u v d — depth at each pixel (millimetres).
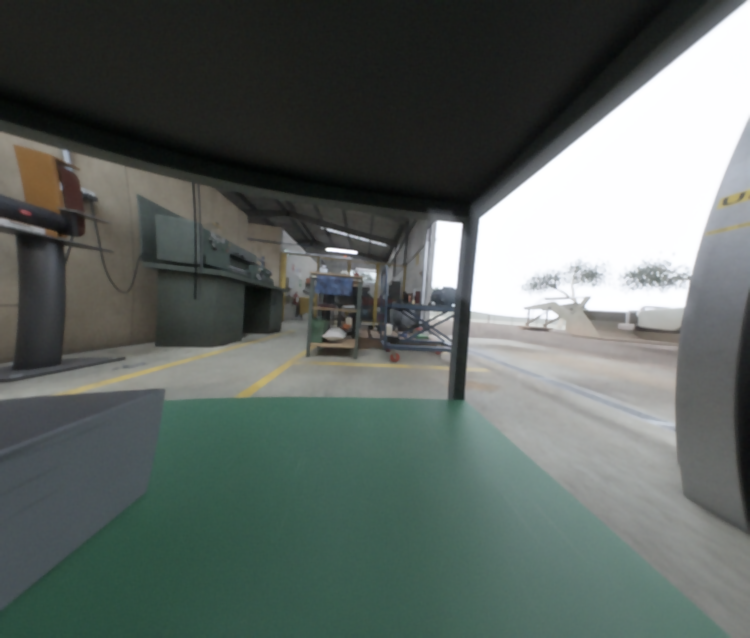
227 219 2716
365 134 346
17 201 1141
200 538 212
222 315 1878
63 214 1235
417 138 346
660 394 1497
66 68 348
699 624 209
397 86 280
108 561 207
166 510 238
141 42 292
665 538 498
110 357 1380
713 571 466
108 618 179
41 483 189
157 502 247
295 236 9310
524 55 257
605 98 271
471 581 191
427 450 332
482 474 297
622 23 247
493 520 239
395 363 1627
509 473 306
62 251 1230
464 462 315
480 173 417
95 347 1608
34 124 433
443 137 343
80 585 197
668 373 2271
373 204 497
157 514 235
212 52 280
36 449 182
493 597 186
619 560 233
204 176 458
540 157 341
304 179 472
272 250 4961
